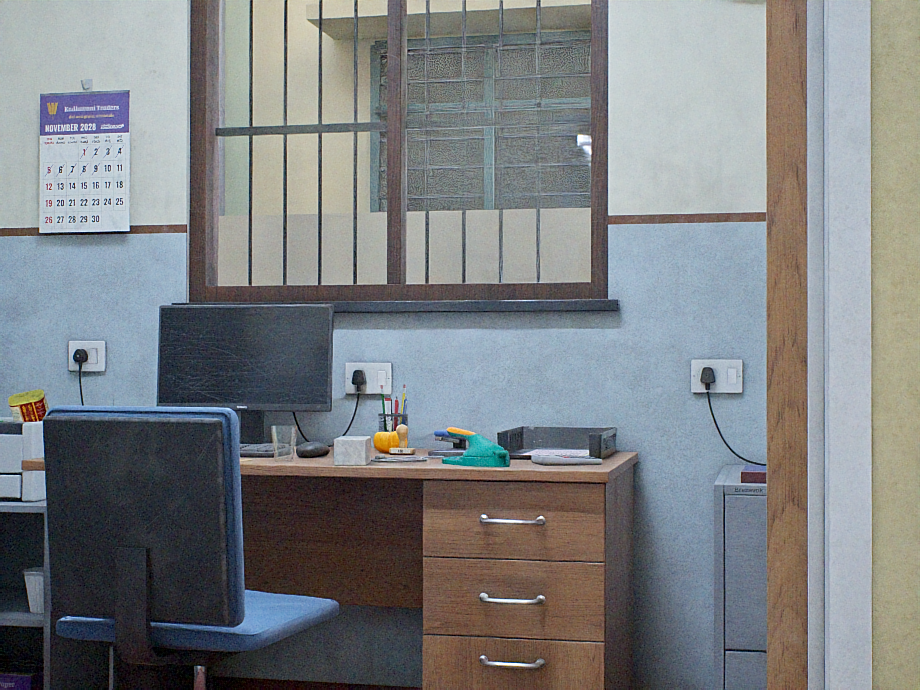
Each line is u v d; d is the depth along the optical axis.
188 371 3.798
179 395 3.796
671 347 3.726
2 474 4.003
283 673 3.952
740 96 3.695
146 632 2.770
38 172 4.139
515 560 3.134
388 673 3.885
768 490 1.184
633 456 3.605
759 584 3.075
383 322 3.901
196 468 2.732
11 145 4.160
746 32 3.694
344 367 3.924
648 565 3.732
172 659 2.864
